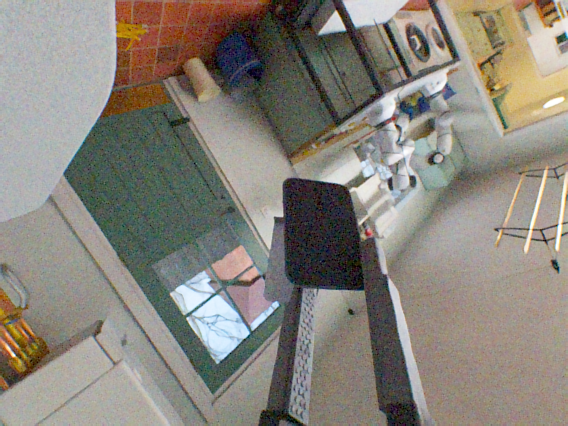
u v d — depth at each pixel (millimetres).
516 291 1682
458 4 3900
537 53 8307
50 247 1288
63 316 1264
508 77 6701
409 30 2793
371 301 131
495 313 1614
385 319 120
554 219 2126
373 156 2276
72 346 855
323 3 1550
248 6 1569
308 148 2262
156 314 1488
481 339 1506
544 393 1129
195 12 1397
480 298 1782
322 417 1581
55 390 797
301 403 123
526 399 1142
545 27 7748
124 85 1641
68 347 881
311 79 1690
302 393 128
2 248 1196
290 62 1773
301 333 148
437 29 3288
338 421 1504
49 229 1300
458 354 1496
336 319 2208
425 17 3255
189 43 1596
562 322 1359
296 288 174
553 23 7804
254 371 1713
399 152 1646
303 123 1953
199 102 1904
